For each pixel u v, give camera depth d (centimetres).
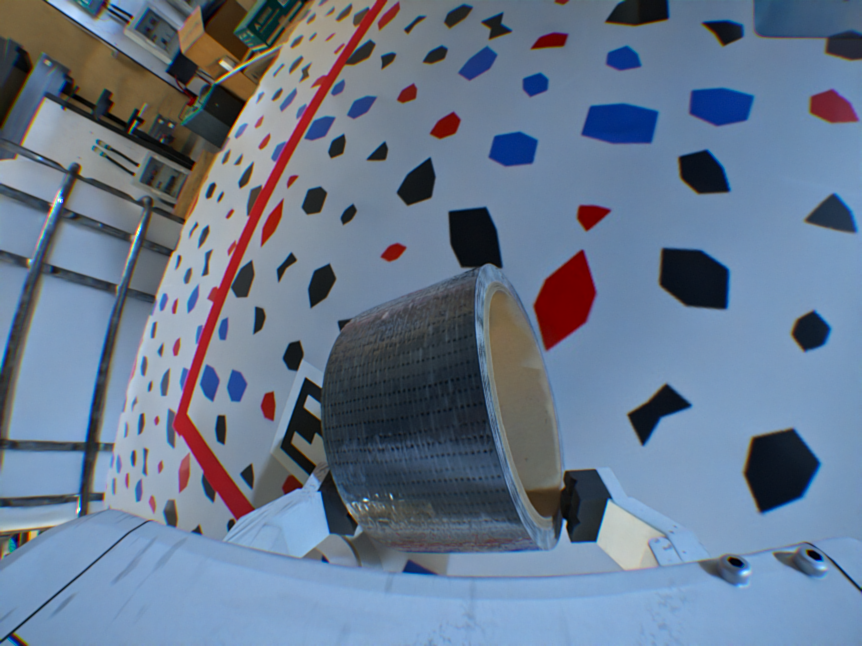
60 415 62.6
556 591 5.1
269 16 150.6
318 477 9.9
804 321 10.3
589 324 15.1
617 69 16.9
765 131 12.2
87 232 66.7
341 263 24.4
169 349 38.2
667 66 15.4
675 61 15.1
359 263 23.4
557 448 13.1
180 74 221.4
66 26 219.3
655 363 13.2
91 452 66.2
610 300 14.8
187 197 201.8
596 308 15.1
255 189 35.3
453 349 7.9
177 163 235.6
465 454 7.1
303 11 156.5
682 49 15.0
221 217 38.5
